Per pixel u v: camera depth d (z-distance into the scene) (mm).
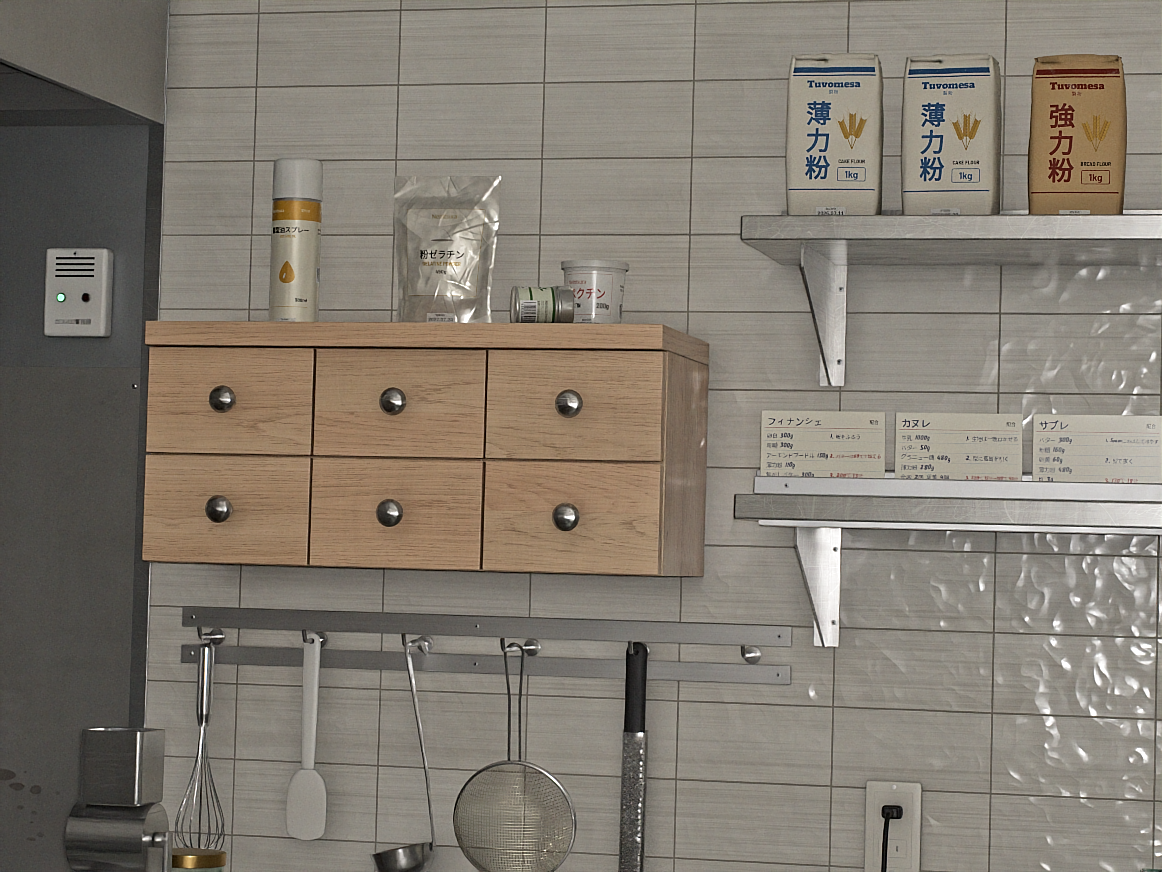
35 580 3889
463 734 3735
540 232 3746
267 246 3836
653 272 3706
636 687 3648
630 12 3732
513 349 3482
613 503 3424
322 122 3826
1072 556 3558
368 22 3818
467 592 3744
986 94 3451
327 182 3820
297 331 3519
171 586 3844
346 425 3510
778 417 3398
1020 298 3591
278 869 3786
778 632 3640
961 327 3606
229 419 3547
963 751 3578
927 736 3590
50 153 3919
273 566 3810
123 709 3849
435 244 3662
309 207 3694
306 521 3515
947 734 3584
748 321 3673
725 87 3696
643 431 3419
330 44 3829
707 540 3671
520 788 3713
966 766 3576
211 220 3857
